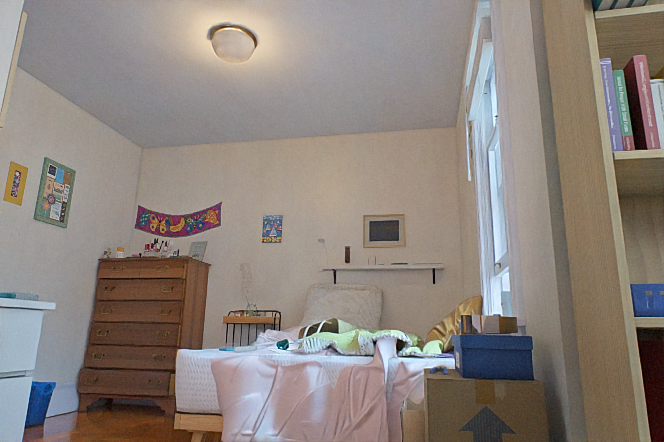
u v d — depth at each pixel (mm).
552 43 1254
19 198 3488
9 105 3429
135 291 4118
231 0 2762
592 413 1028
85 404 3973
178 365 2193
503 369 1238
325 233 4390
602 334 957
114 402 4398
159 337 3929
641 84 977
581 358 1091
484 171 2656
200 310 4318
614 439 911
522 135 1540
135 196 4906
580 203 1068
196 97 3925
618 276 870
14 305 1231
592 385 1023
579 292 1092
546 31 1309
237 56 3074
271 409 2025
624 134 964
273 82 3664
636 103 985
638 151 920
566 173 1165
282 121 4342
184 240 4679
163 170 4929
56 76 3638
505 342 1249
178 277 4056
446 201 4227
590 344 1029
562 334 1158
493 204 2564
